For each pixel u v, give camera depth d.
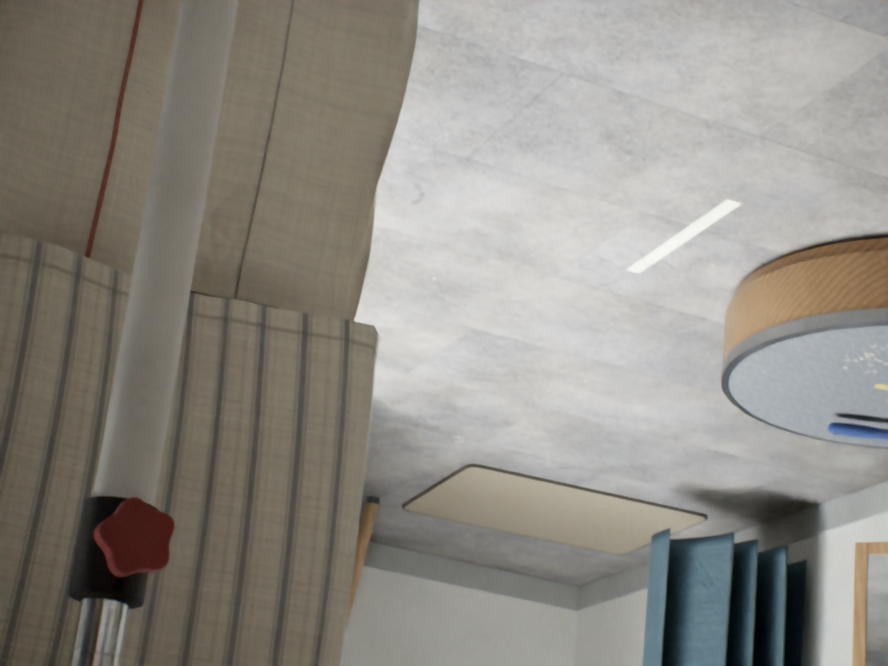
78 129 1.367
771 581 3.954
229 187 1.410
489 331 3.292
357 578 4.370
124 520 0.884
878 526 3.857
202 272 1.391
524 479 4.119
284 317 1.288
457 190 2.753
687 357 3.307
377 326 3.330
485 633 4.903
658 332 3.208
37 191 1.342
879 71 2.296
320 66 1.467
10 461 1.165
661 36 2.272
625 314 3.145
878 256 2.711
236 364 1.265
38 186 1.343
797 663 3.963
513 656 4.918
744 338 2.856
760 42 2.260
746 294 2.883
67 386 1.198
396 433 3.925
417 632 4.822
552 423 3.746
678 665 3.881
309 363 1.281
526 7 2.242
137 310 0.959
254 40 1.450
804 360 2.846
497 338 3.321
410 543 4.813
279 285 1.395
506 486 4.187
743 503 4.134
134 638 1.179
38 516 1.165
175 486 1.225
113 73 1.390
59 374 1.197
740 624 3.881
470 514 4.449
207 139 1.001
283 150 1.429
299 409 1.268
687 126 2.484
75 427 1.194
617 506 4.242
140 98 1.396
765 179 2.608
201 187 0.992
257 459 1.248
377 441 3.994
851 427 3.039
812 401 3.017
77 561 0.914
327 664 1.227
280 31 1.459
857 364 2.838
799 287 2.771
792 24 2.214
